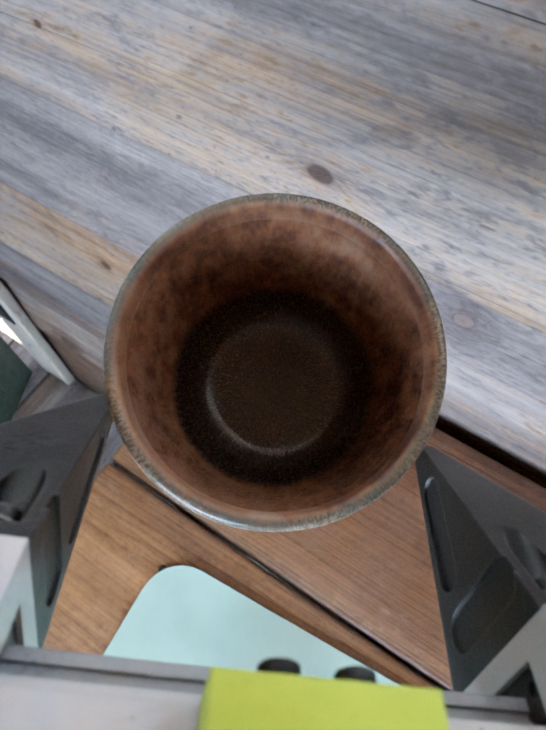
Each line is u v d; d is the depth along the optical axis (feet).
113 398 0.435
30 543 0.277
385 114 0.855
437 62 0.749
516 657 0.320
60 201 1.800
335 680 0.212
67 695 0.218
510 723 0.281
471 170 0.843
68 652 0.281
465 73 0.739
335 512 0.422
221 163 1.163
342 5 0.764
